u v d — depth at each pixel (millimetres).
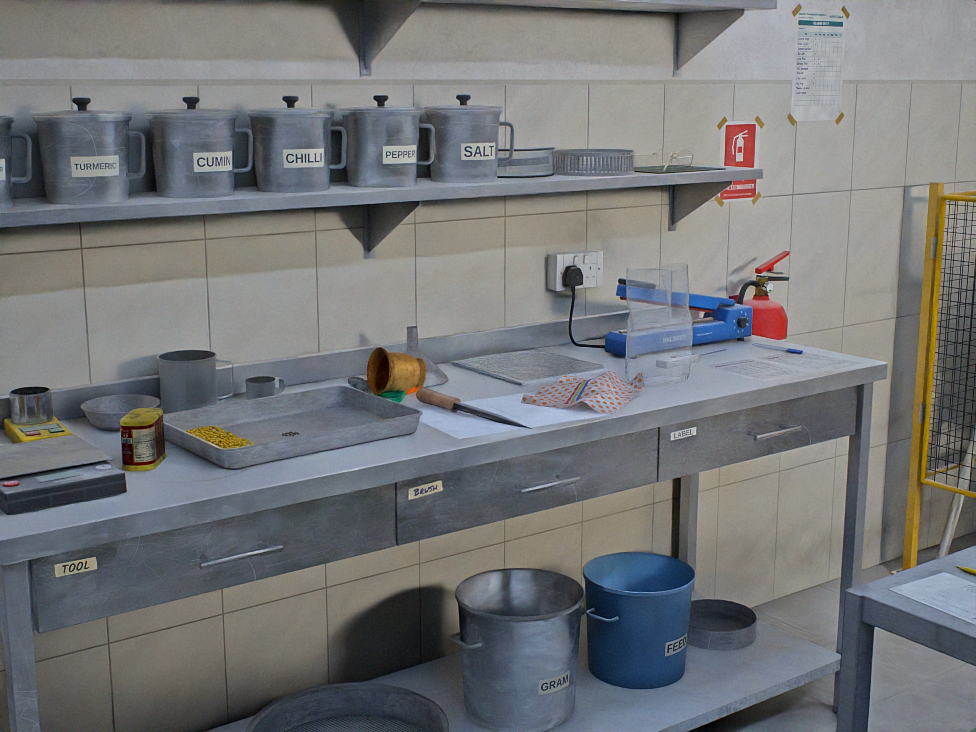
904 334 4057
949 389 4253
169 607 2713
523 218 3089
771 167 3568
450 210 2961
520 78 3014
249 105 2626
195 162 2373
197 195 2390
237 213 2651
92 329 2513
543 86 3057
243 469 2175
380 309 2895
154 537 2018
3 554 1851
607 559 3139
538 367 2911
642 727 2801
